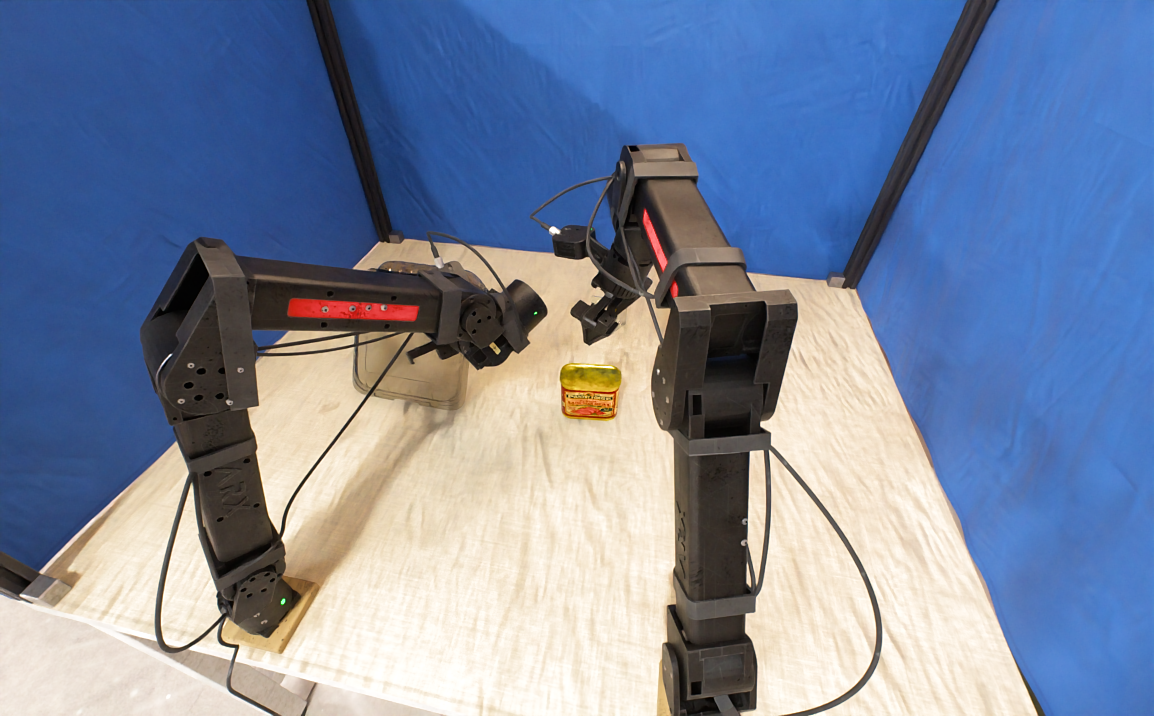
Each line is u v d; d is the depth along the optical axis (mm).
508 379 897
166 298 372
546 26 912
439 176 1165
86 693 1187
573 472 742
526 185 1135
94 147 625
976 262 708
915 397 818
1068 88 590
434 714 1152
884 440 785
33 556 622
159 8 680
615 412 813
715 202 1070
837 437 791
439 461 759
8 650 1259
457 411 837
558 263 1208
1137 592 432
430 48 978
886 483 725
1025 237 622
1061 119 591
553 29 914
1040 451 560
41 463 617
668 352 352
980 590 607
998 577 595
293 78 932
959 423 705
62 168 595
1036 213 608
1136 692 427
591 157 1058
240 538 471
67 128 594
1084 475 499
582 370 796
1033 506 555
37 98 563
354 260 1199
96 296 652
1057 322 559
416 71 1012
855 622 580
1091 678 467
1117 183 509
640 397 860
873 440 786
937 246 817
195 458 400
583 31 905
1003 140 691
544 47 936
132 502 707
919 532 666
